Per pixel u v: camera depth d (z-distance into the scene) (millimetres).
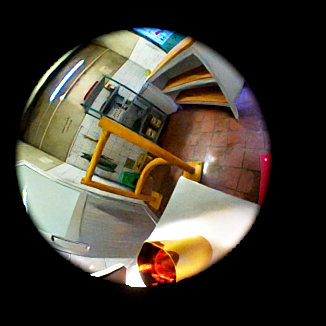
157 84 1373
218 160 795
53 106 1250
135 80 1904
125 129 604
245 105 601
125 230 700
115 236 578
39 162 880
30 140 1095
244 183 498
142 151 2197
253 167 463
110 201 1114
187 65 775
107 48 1415
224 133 812
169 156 782
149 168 1165
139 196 1173
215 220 107
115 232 625
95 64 1436
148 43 1161
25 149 827
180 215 167
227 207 101
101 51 1391
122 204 1180
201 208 138
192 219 142
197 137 1146
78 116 1528
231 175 628
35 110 1052
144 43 1180
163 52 1304
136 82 1922
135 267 110
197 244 83
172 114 1945
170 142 1633
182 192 190
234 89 514
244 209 76
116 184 1856
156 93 1530
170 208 197
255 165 450
